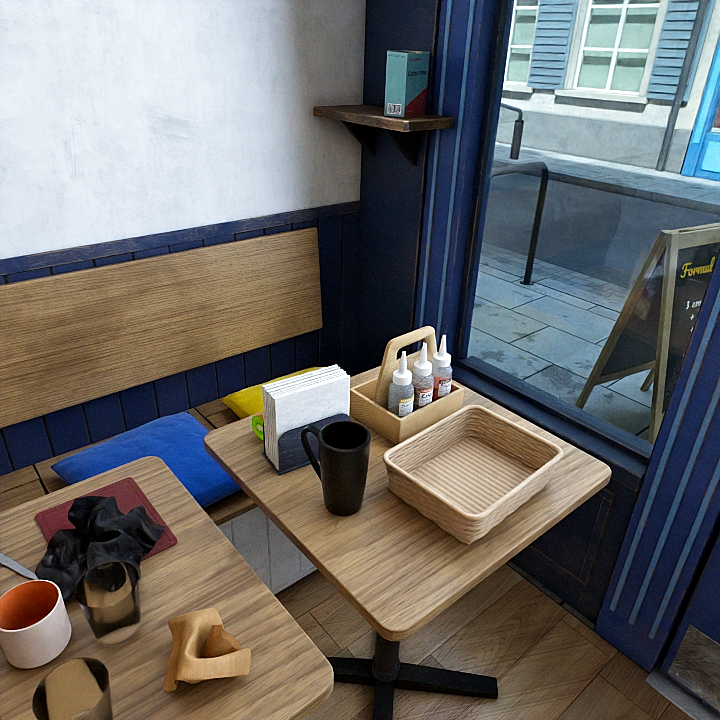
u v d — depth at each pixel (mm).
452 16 1469
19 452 1517
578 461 1177
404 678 1498
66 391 1487
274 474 1112
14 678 746
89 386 1521
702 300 1248
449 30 1484
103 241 1452
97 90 1317
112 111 1353
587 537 1635
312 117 1695
